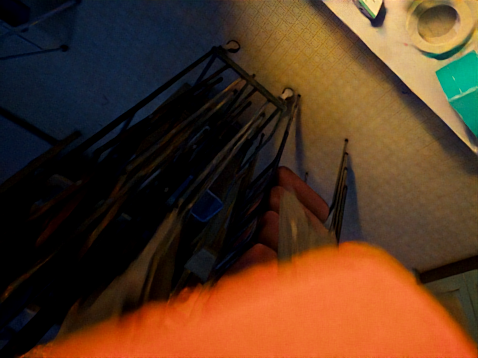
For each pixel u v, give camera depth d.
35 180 0.738
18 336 0.665
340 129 1.632
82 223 0.763
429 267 1.970
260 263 0.927
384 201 1.809
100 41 1.733
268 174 1.305
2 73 2.048
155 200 0.879
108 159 0.868
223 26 1.487
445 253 1.866
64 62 1.880
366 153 1.666
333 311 0.051
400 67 0.514
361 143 1.640
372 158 1.672
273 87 1.609
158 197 0.888
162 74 1.758
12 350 0.613
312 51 1.427
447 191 1.632
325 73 1.473
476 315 1.583
